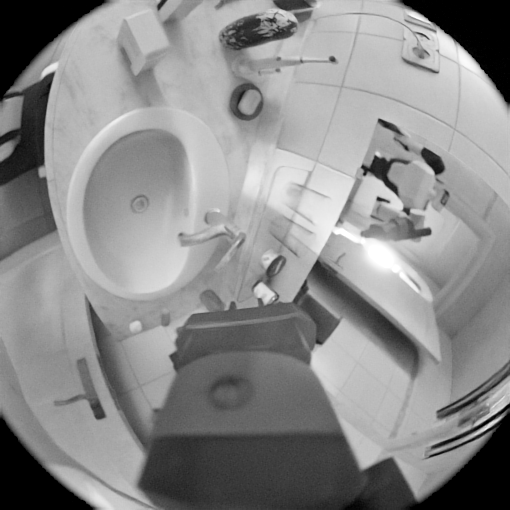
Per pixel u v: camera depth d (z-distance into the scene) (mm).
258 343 106
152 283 528
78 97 114
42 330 294
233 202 547
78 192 218
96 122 176
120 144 302
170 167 440
